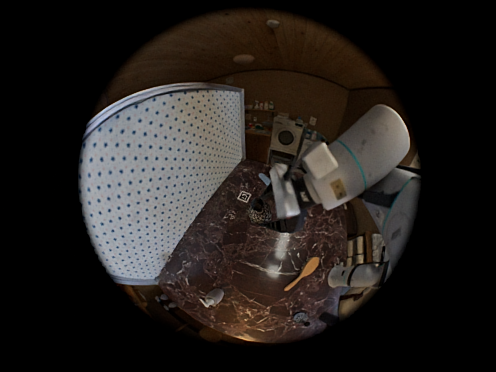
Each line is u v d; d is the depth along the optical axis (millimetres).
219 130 537
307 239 425
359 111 589
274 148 2014
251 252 402
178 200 385
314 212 554
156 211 262
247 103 1892
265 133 1890
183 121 291
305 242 414
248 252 402
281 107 1695
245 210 594
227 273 308
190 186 451
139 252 130
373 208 51
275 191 142
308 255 351
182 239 411
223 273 306
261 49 443
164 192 299
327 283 177
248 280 284
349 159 69
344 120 1116
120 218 91
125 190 125
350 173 69
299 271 292
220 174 712
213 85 302
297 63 637
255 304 172
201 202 571
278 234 472
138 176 174
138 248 133
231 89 421
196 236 444
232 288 245
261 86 1475
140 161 173
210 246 412
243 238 461
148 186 221
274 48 386
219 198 658
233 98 518
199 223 508
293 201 118
